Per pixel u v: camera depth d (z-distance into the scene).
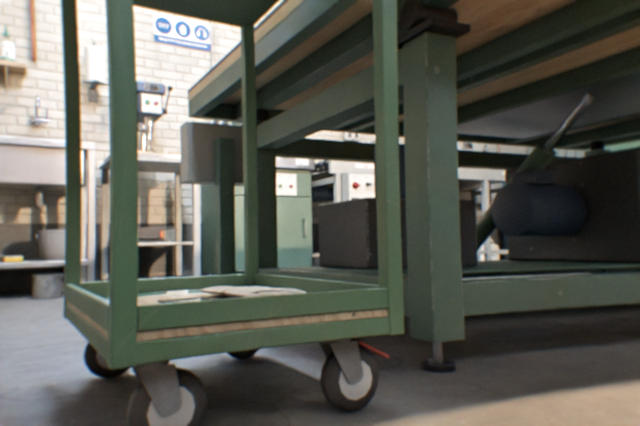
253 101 1.411
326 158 2.149
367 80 1.362
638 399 0.979
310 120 1.624
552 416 0.873
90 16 4.037
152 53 4.211
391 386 1.038
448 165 1.174
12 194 3.748
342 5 1.180
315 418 0.859
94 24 4.043
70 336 1.771
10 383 1.186
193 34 4.361
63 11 1.225
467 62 1.660
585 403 0.945
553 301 1.304
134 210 0.688
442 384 1.051
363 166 4.087
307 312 0.789
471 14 1.403
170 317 0.701
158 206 4.160
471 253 1.901
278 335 0.768
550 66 1.843
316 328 0.796
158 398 0.738
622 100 2.098
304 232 4.024
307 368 1.196
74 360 1.386
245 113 1.403
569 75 1.887
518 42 1.500
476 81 1.767
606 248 2.031
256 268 1.387
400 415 0.868
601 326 1.776
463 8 1.366
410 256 1.197
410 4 1.187
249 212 1.387
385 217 0.865
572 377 1.117
